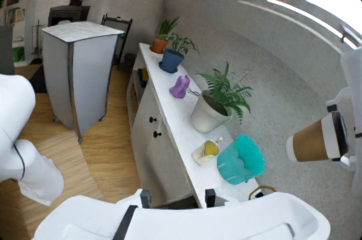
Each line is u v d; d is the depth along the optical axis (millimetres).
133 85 1423
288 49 367
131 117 1269
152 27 1798
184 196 452
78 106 679
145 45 1111
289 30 306
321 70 251
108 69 803
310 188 295
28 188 149
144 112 793
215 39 790
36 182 156
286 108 441
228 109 583
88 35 452
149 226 61
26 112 122
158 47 1022
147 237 51
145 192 121
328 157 86
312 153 109
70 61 426
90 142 955
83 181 350
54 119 812
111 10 1285
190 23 1037
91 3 1033
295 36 295
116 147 1064
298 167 369
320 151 95
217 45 779
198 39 945
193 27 999
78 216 53
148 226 61
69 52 389
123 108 1411
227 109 589
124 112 1379
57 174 278
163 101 614
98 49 578
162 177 569
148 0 1379
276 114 484
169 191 513
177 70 916
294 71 392
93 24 616
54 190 236
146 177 765
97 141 1000
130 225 60
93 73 667
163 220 68
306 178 325
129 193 849
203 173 434
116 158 996
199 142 535
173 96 683
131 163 1036
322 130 96
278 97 473
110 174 876
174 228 61
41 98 858
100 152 951
